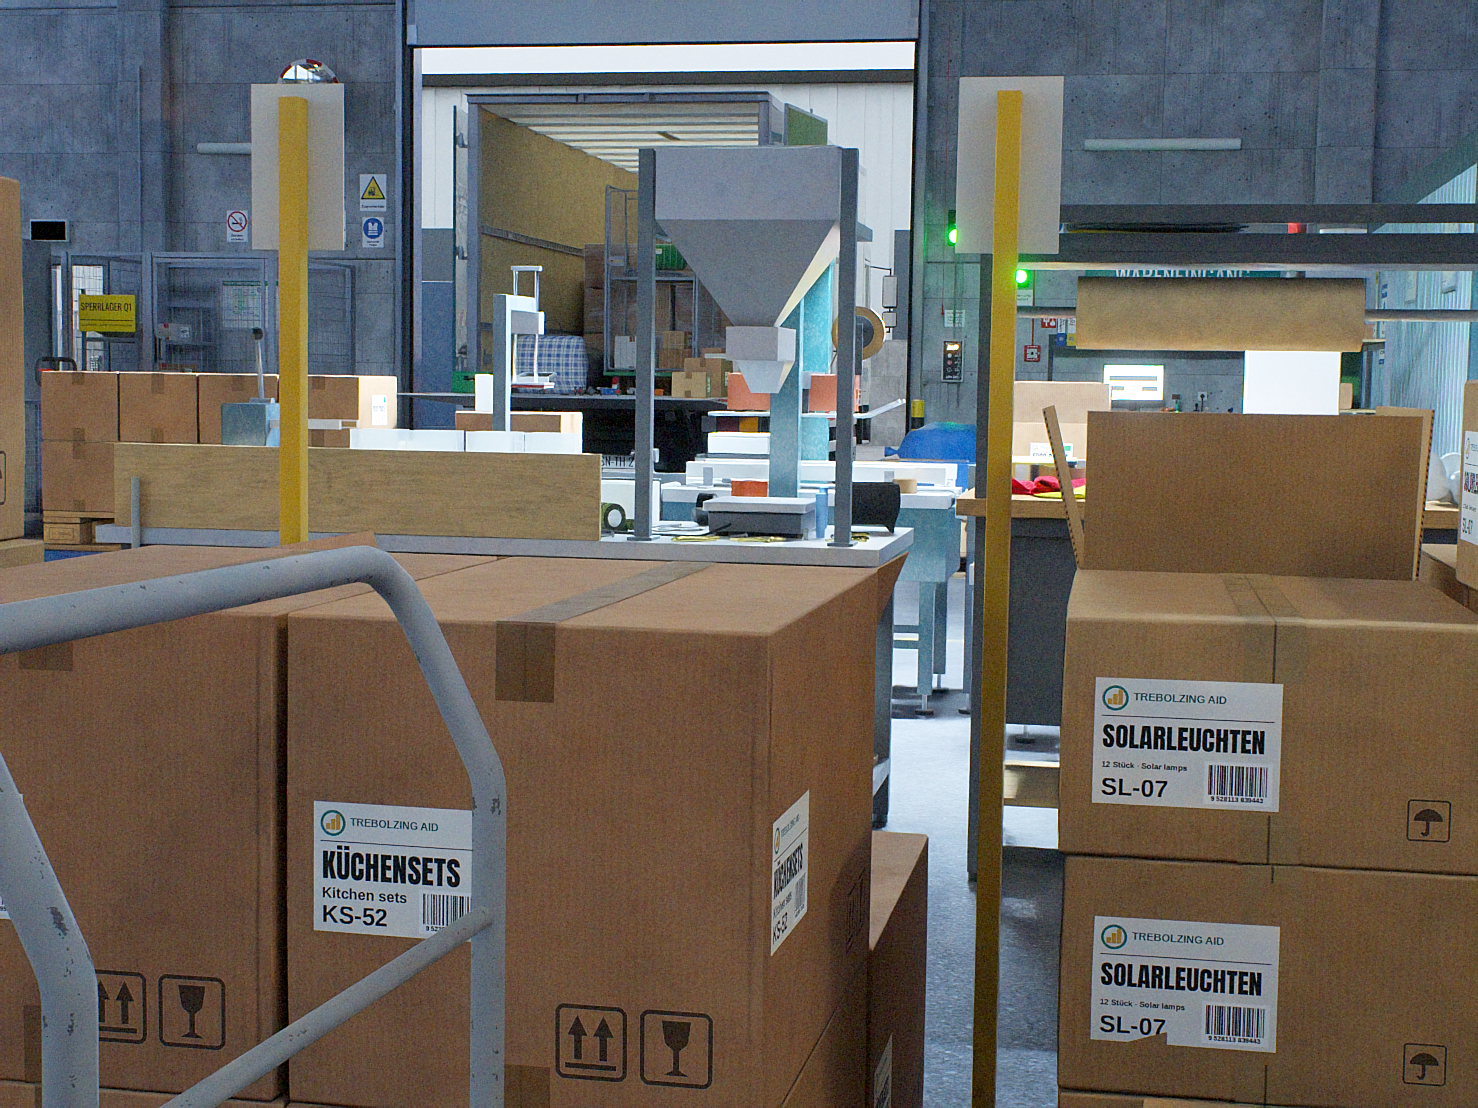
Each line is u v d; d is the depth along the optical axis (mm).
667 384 19499
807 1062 1887
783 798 1718
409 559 2241
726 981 1670
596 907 1685
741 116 17808
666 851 1671
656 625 1677
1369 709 1744
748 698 1649
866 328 7601
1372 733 1745
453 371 16655
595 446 18131
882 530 5486
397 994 1726
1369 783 1749
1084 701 1785
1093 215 4728
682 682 1659
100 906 1770
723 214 4930
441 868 1709
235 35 19430
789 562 4905
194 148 19588
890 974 2425
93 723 1759
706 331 19383
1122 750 1782
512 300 7599
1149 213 4705
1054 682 4895
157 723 1748
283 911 1764
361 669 1713
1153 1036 1797
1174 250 4737
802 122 17476
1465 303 12111
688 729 1660
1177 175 18003
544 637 1679
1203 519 2268
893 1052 2470
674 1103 1687
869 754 2195
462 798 1701
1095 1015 1805
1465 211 4585
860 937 2178
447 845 1706
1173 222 4699
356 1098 1744
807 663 1809
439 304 26904
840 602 1981
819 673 1869
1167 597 1958
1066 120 18135
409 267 19298
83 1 19672
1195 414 2244
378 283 19367
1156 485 2268
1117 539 2288
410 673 1704
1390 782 1746
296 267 2884
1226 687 1763
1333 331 4745
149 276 17698
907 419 18551
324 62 19296
